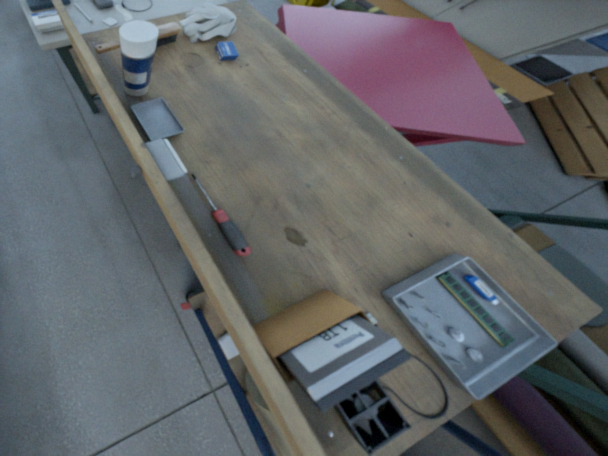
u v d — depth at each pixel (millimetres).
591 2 1058
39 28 661
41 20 655
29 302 1021
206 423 864
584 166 1307
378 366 249
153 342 968
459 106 745
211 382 916
